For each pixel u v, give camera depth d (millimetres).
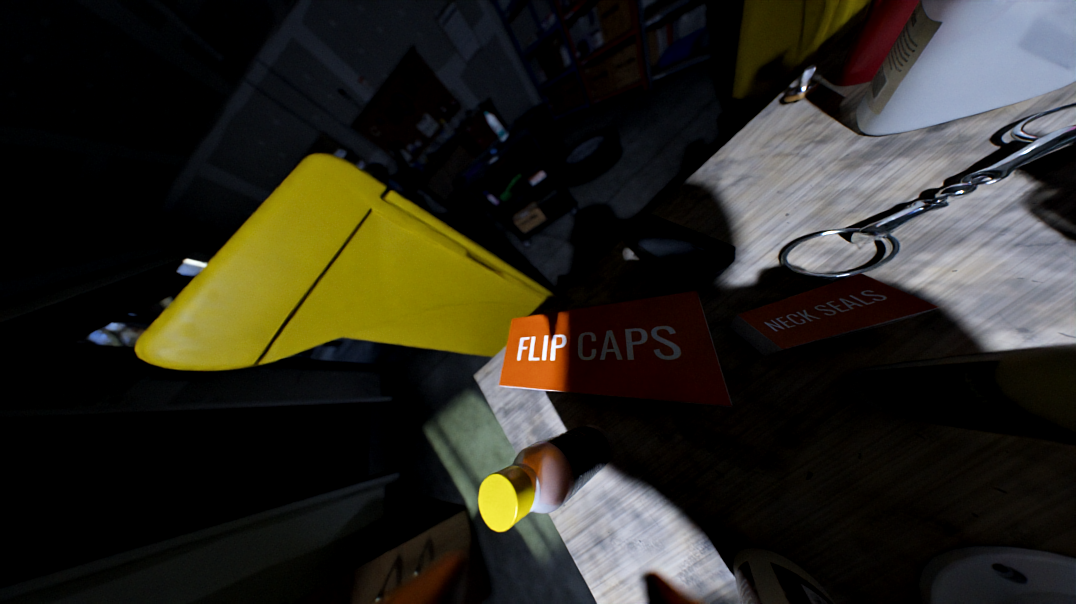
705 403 139
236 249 394
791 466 167
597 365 191
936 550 125
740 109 1276
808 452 165
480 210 3607
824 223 226
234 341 411
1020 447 125
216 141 2482
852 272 193
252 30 2039
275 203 419
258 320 428
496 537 1071
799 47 941
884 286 151
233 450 1304
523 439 302
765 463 174
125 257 1851
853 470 151
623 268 344
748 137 328
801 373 186
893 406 137
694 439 204
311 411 1742
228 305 398
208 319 385
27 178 1463
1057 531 111
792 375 189
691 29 2001
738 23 1485
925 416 124
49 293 1490
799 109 303
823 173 249
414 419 1906
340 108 2762
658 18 1799
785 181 268
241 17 1879
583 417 271
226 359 408
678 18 1984
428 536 1009
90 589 786
